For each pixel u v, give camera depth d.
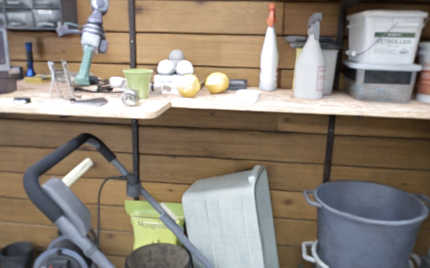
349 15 1.473
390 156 1.578
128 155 1.725
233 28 1.539
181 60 1.458
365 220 1.260
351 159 1.601
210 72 1.591
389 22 1.167
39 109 1.039
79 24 1.613
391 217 1.546
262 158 1.649
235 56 1.563
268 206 1.666
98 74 1.654
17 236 1.900
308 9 1.486
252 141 1.637
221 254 1.499
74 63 1.659
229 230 1.460
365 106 1.166
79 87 1.332
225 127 1.637
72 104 1.087
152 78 1.628
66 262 1.581
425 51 1.245
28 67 1.609
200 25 1.552
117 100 1.172
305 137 1.604
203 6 1.533
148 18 1.572
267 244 1.705
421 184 1.589
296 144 1.616
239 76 1.580
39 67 1.680
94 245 0.844
